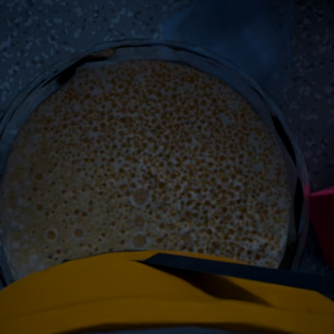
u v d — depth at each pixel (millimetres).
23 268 174
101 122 177
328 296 270
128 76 177
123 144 176
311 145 276
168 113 175
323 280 61
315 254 272
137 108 176
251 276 65
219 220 172
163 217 173
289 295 75
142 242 172
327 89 277
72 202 175
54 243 175
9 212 176
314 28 280
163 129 175
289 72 279
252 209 171
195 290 70
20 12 292
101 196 175
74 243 175
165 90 176
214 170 173
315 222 263
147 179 174
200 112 175
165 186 173
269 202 171
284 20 281
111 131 176
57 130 177
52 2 291
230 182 172
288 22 281
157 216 174
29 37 291
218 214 172
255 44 281
